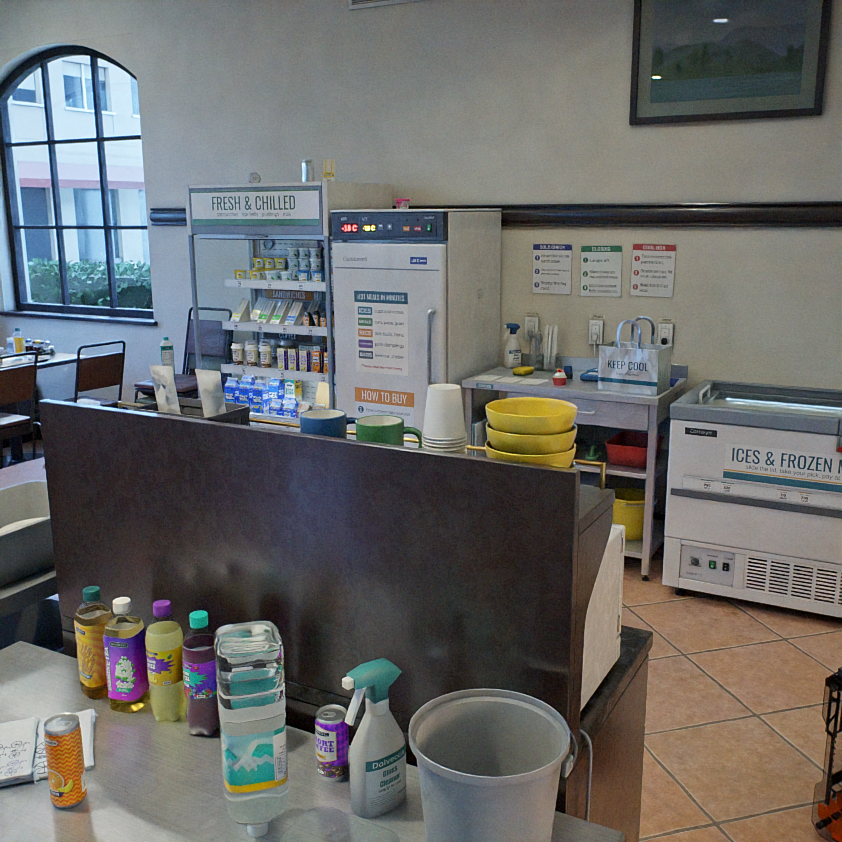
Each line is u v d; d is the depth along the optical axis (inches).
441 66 188.48
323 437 58.55
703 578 154.66
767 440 144.78
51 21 237.50
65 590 73.65
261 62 209.21
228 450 62.26
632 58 169.12
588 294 182.96
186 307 234.74
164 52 221.93
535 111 180.89
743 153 164.20
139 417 65.73
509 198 187.08
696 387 164.93
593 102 175.13
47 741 53.51
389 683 53.25
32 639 97.75
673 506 154.27
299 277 196.29
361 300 175.97
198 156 223.24
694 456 150.88
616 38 170.77
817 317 163.70
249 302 207.49
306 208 178.92
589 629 58.39
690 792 105.30
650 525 162.48
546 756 50.26
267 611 63.48
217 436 62.48
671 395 164.38
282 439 59.80
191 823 53.21
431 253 166.79
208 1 212.86
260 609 63.76
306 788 56.37
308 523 60.16
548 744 50.06
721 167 166.44
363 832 52.34
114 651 63.86
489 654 55.40
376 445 56.46
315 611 61.38
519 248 188.18
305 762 59.03
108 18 228.19
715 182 167.44
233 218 187.95
